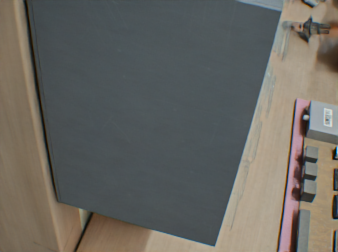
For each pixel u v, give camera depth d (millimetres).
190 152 349
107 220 590
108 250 562
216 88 301
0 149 405
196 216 403
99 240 570
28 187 436
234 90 298
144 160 370
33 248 529
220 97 305
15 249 547
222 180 361
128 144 362
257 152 682
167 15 273
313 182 615
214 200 381
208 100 309
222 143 333
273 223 604
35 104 356
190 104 316
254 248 577
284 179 653
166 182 381
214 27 270
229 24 266
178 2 265
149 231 584
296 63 826
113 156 377
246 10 256
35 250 531
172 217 414
